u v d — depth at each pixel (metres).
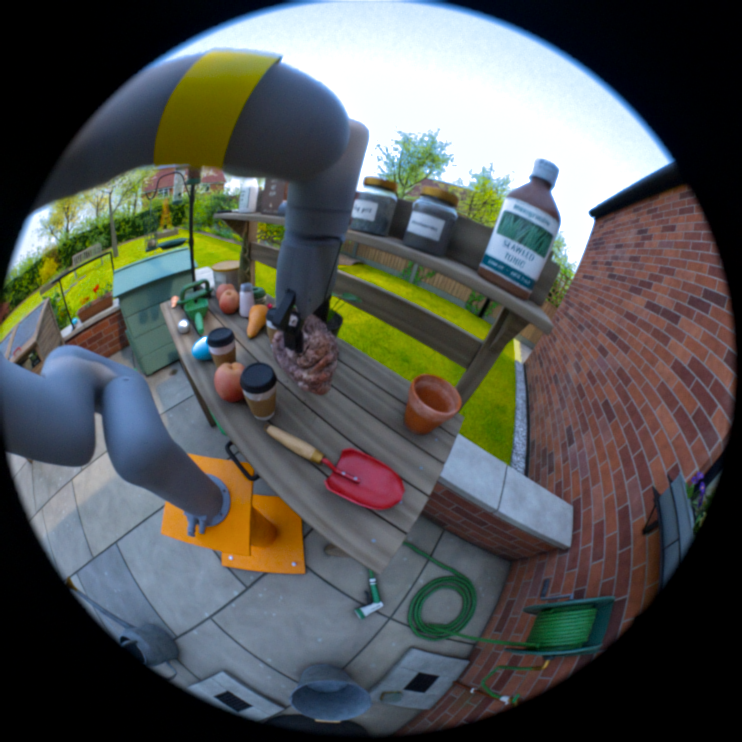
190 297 0.592
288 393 0.446
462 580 0.672
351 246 5.314
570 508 0.616
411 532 0.907
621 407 0.610
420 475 0.366
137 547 0.348
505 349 3.305
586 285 1.514
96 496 0.353
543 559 0.543
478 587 0.634
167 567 0.378
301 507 0.277
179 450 0.204
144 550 0.365
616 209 0.718
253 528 0.438
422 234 0.286
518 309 0.233
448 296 4.491
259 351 0.524
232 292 0.597
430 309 3.730
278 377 0.474
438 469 0.382
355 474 0.337
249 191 0.478
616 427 0.596
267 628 0.357
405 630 0.453
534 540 0.592
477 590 0.620
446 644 0.356
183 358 0.428
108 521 0.318
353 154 0.135
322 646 0.342
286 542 0.736
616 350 0.804
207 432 1.045
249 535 0.298
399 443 0.415
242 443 0.329
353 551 0.239
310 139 0.072
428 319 0.482
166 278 0.965
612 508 0.351
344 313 2.794
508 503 0.659
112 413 0.119
